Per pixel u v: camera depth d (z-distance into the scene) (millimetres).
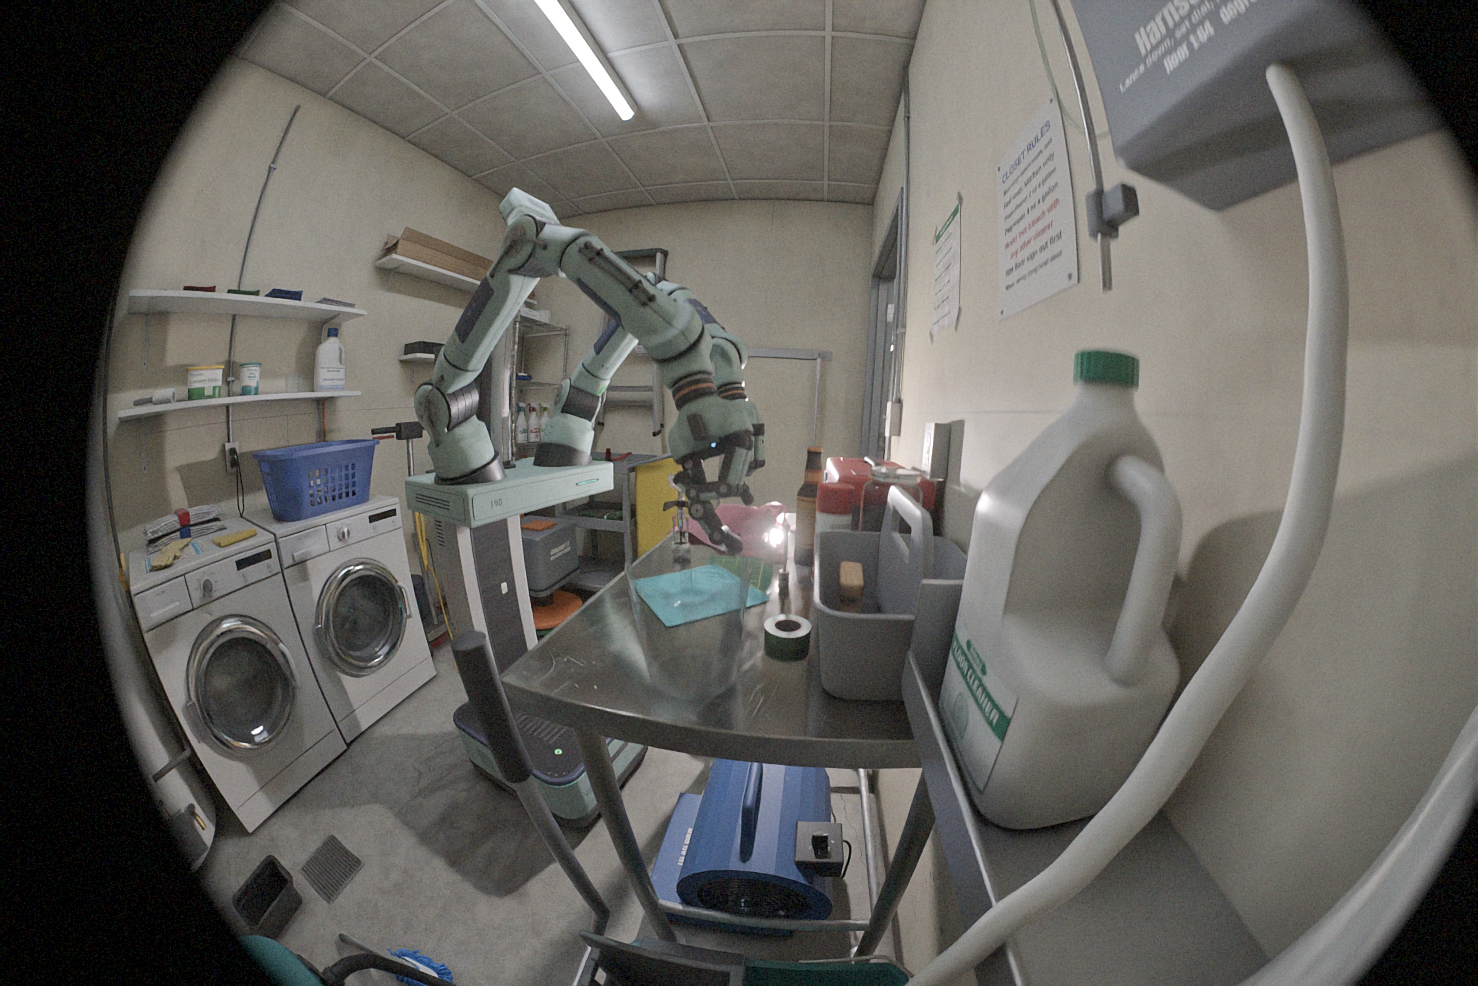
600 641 466
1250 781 114
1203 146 106
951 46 616
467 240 1733
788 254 2484
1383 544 68
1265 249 126
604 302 501
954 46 598
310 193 571
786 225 2446
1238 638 73
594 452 2520
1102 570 213
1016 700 193
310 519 729
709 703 384
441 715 1093
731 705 385
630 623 522
